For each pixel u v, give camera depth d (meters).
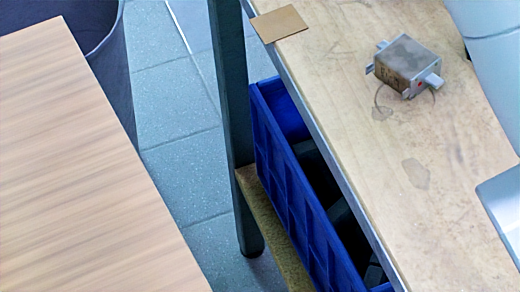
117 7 2.094
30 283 1.098
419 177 1.173
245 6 1.361
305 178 1.688
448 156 1.187
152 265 1.103
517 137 0.466
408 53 1.234
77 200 1.154
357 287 1.576
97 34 2.229
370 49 1.281
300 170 1.697
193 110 2.418
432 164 1.182
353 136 1.209
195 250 2.210
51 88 1.244
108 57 2.005
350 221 1.820
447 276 1.102
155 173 2.325
